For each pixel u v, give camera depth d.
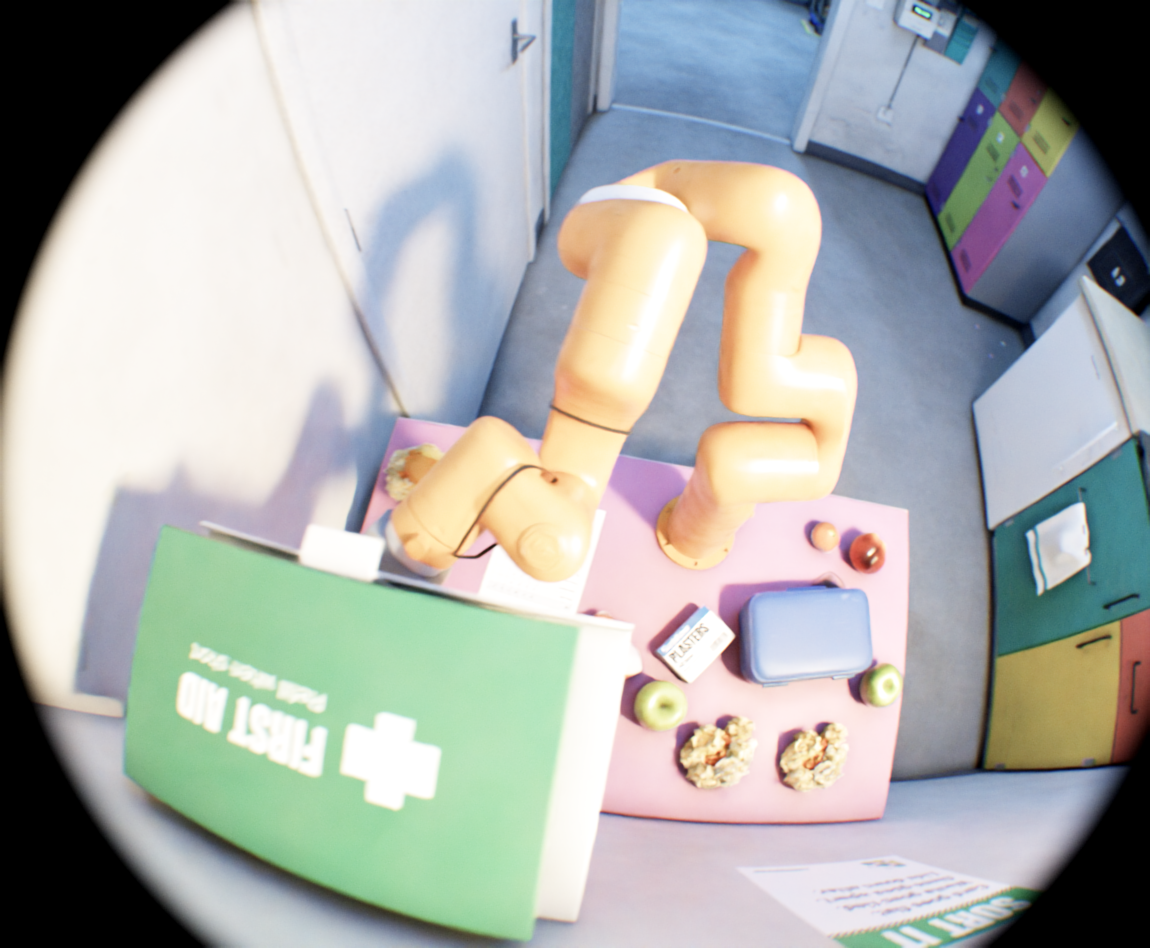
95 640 0.324
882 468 1.794
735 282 0.522
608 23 1.986
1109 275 1.318
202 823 0.208
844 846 0.544
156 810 0.214
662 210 0.400
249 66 0.342
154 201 0.310
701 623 0.809
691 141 2.463
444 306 1.234
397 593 0.274
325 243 0.652
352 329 0.810
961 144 1.947
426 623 0.269
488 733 0.250
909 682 1.512
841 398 0.559
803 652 0.751
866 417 1.868
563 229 0.468
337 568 0.284
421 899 0.211
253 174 0.443
